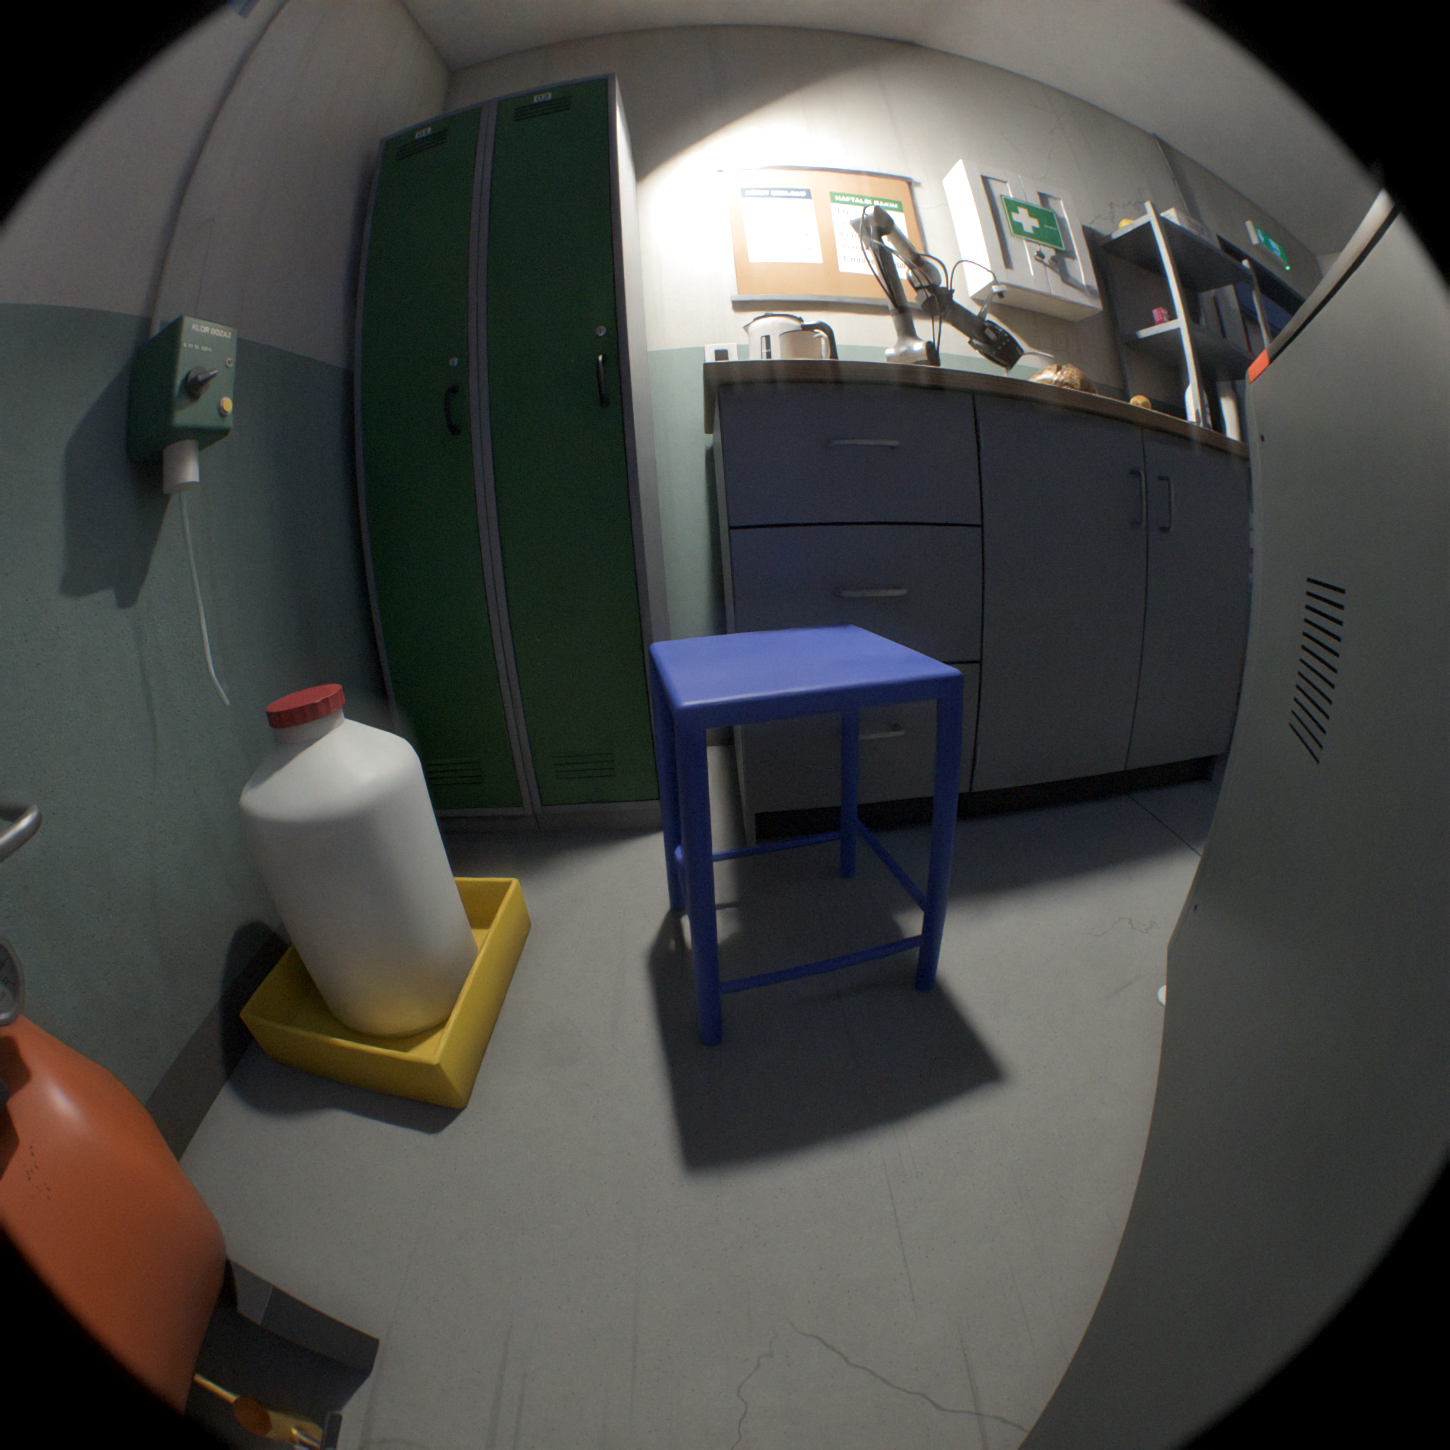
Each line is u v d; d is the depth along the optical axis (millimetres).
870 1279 330
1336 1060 106
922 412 824
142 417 371
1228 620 922
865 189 1065
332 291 776
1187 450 800
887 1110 533
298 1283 250
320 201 604
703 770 552
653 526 1229
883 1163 465
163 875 493
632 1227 415
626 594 1058
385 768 615
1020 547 897
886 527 894
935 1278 313
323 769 563
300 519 847
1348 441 146
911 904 899
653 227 1143
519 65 828
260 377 644
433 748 1162
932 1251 345
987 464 850
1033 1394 140
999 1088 523
